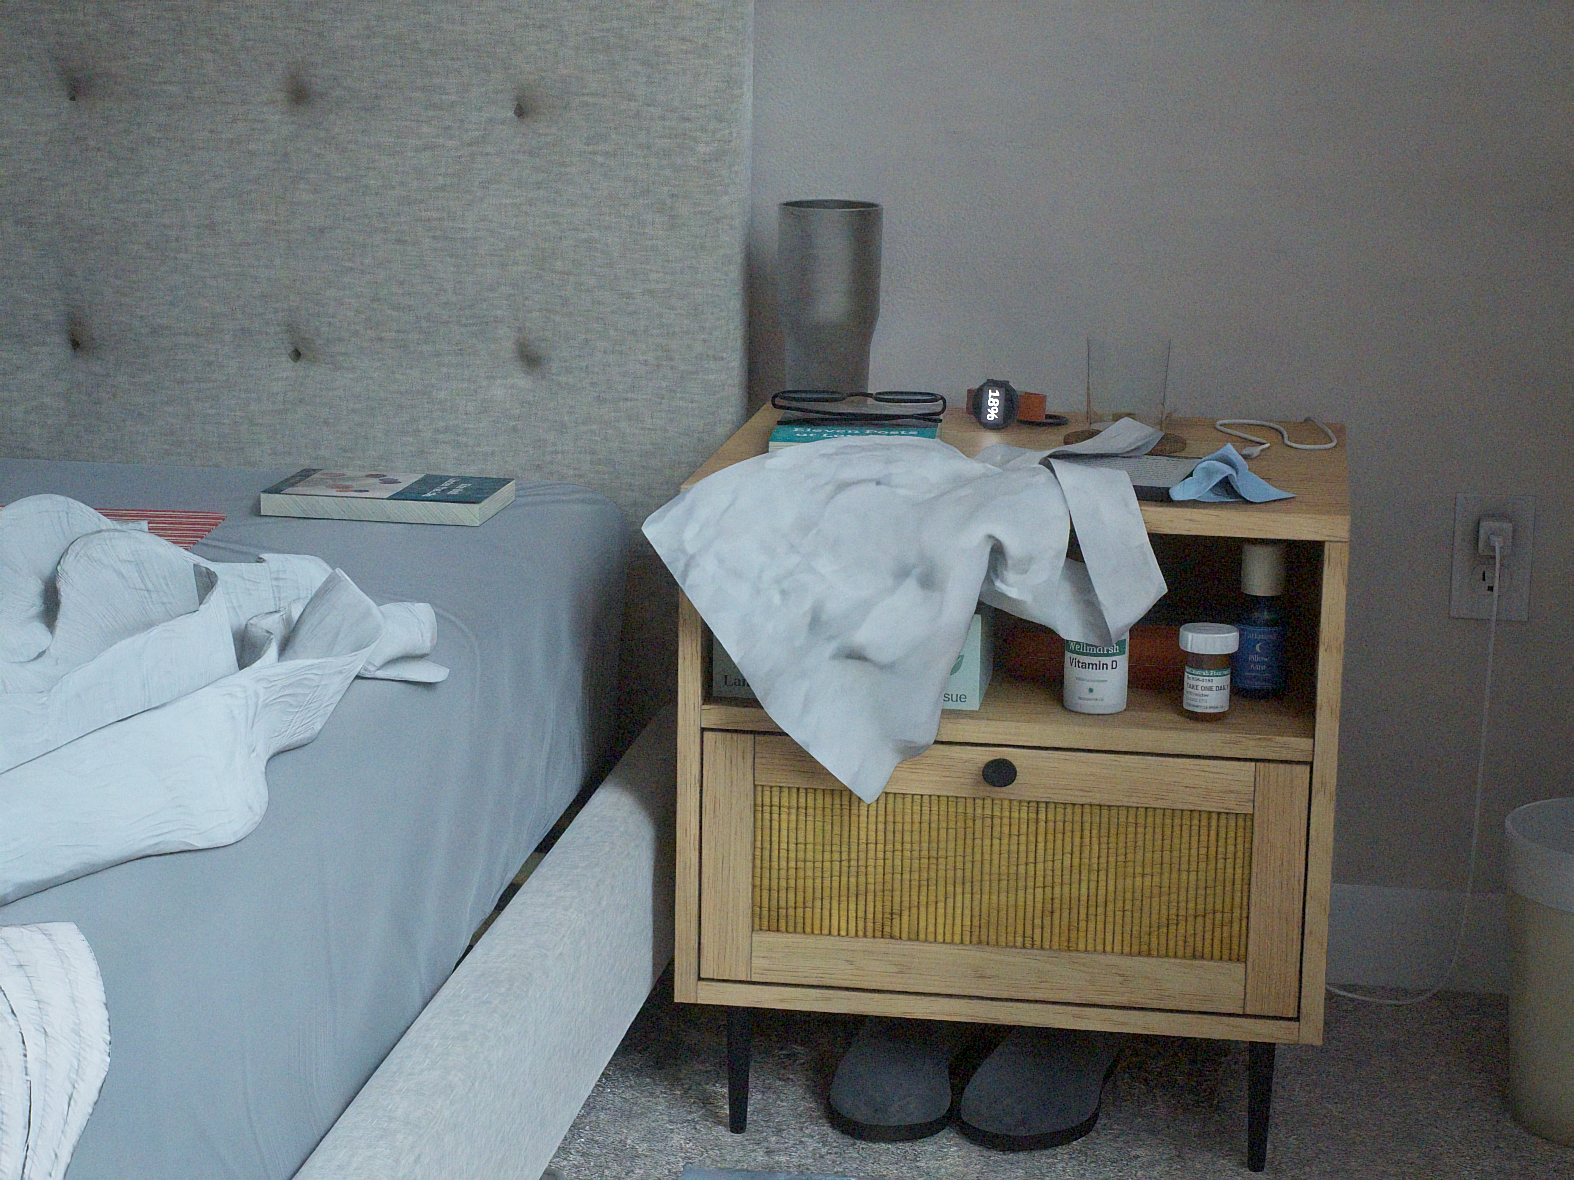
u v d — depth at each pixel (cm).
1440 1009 301.9
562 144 292.9
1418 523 300.2
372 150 295.2
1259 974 256.2
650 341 294.2
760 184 303.0
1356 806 306.3
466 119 295.5
